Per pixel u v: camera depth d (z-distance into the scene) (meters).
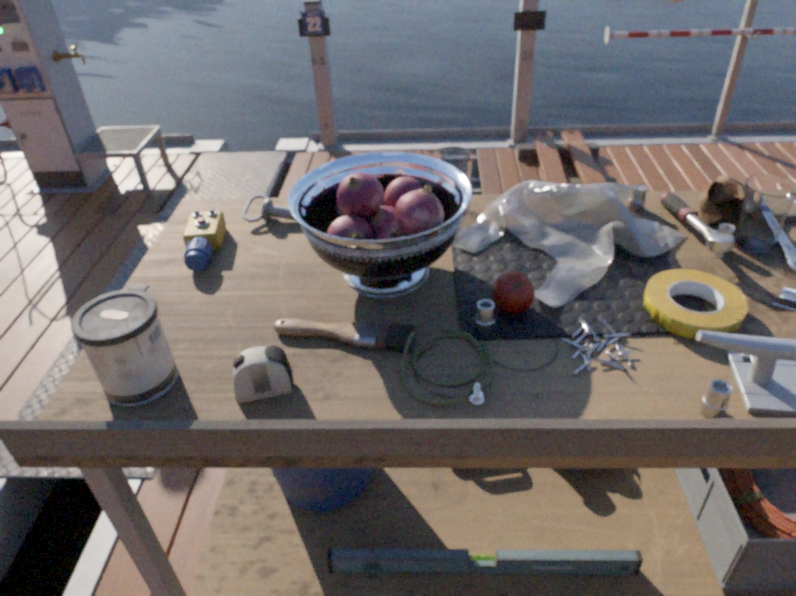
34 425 0.736
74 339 2.169
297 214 0.924
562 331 0.909
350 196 0.949
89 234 2.754
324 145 3.401
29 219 2.882
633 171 3.071
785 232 1.112
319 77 3.176
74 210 2.937
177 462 0.761
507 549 1.172
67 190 3.085
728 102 3.230
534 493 1.327
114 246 2.665
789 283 0.992
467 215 1.197
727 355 0.859
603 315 0.936
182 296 1.017
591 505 1.300
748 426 0.701
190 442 0.737
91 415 0.813
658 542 1.229
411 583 1.178
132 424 0.733
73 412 0.819
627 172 3.064
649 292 0.934
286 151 3.395
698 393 0.810
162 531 1.566
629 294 0.975
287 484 1.254
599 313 0.940
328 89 3.212
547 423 0.714
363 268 0.904
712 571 1.178
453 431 0.714
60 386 0.858
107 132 3.160
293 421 0.728
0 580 1.669
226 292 1.022
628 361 0.855
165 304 1.001
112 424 0.734
